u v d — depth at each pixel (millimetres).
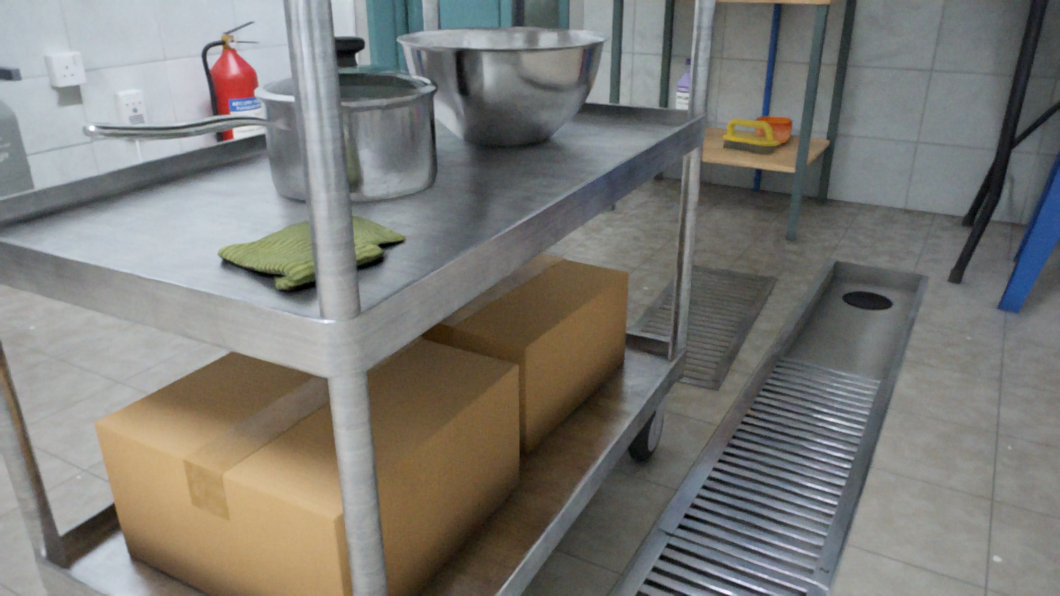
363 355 492
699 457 1248
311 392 817
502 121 932
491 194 796
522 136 965
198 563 766
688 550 1053
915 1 2227
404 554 739
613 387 1145
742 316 1719
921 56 2267
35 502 773
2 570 1026
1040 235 1679
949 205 2366
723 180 2682
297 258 587
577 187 737
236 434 747
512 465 909
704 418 1351
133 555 826
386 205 764
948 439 1290
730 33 2504
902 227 2272
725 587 989
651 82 2687
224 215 737
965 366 1515
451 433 772
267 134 782
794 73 2451
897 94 2331
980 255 2062
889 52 2303
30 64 2206
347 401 497
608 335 1130
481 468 843
